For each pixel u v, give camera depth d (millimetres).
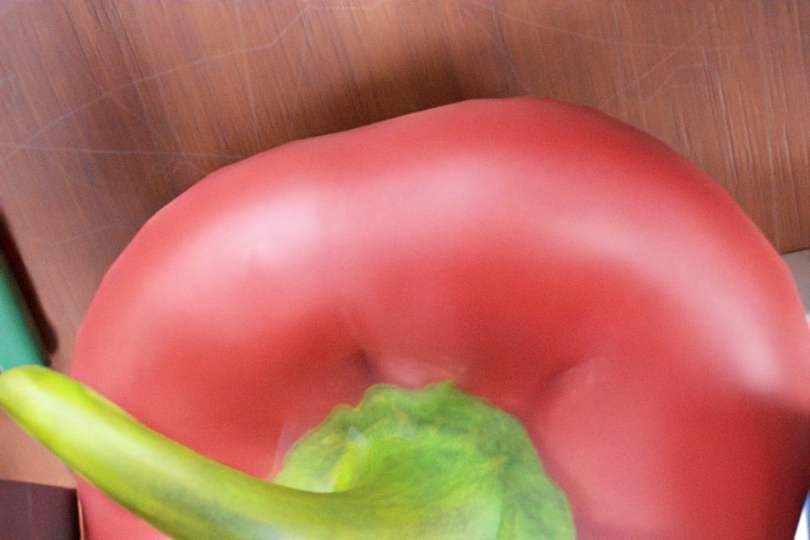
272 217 109
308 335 110
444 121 111
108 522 122
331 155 113
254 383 112
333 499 102
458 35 159
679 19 160
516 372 112
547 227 104
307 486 121
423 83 162
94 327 116
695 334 107
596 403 111
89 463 90
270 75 161
